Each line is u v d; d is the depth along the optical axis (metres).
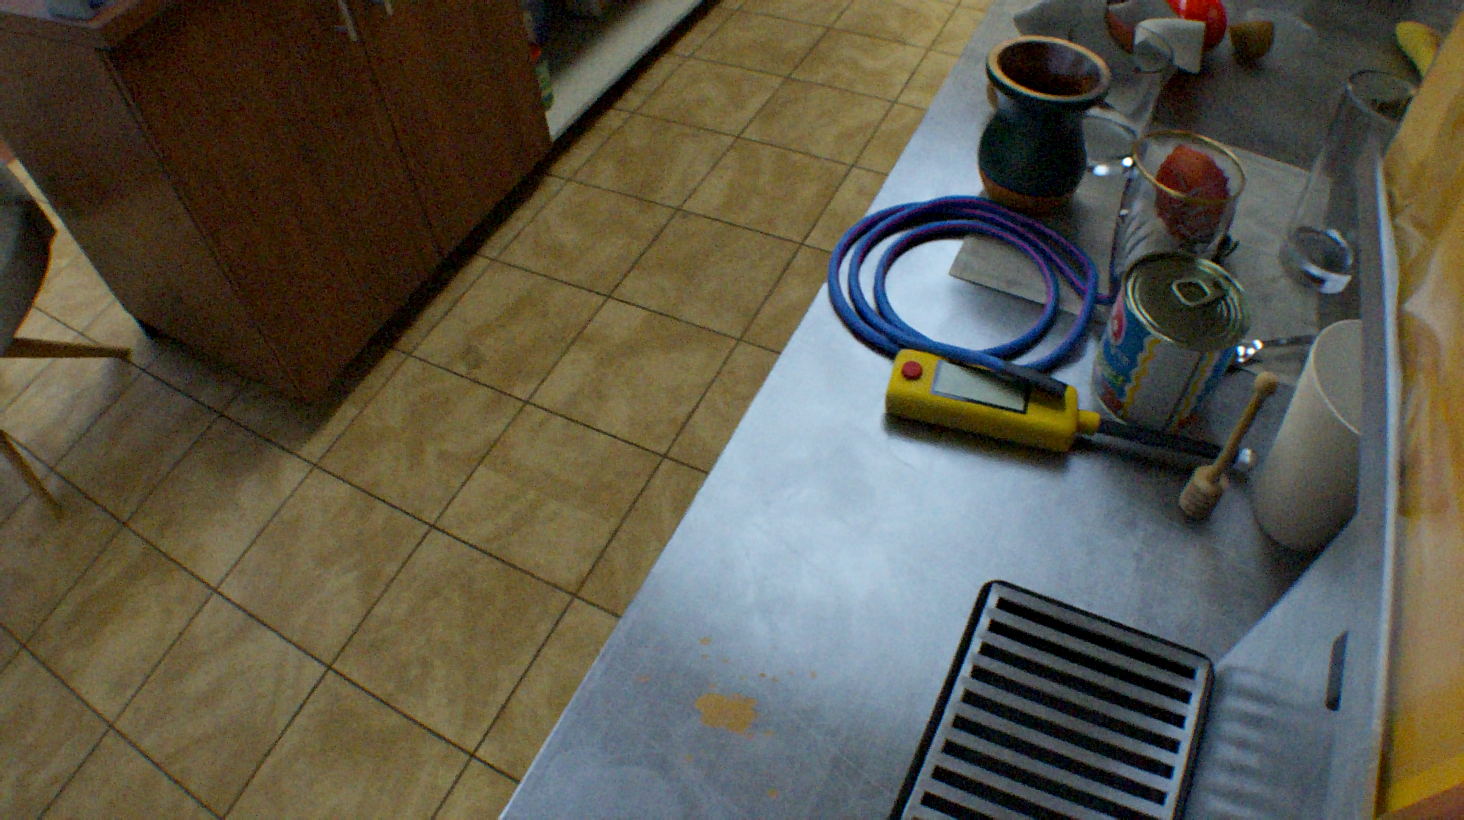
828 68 2.378
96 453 1.689
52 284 2.061
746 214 2.007
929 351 0.519
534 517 1.543
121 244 1.520
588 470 1.599
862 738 0.402
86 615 1.447
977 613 0.401
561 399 1.704
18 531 1.571
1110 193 0.628
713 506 0.486
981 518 0.471
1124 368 0.477
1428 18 0.813
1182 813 0.336
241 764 1.274
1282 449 0.416
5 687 1.357
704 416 1.660
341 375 1.779
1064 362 0.534
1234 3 0.824
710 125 2.234
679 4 2.466
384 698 1.344
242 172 1.303
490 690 1.348
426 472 1.615
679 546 0.472
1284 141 0.670
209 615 1.444
